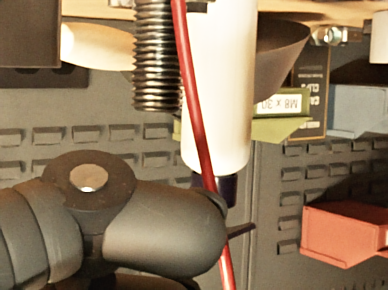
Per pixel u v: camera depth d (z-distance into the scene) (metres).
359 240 0.909
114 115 0.808
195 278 0.906
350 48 1.026
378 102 0.876
